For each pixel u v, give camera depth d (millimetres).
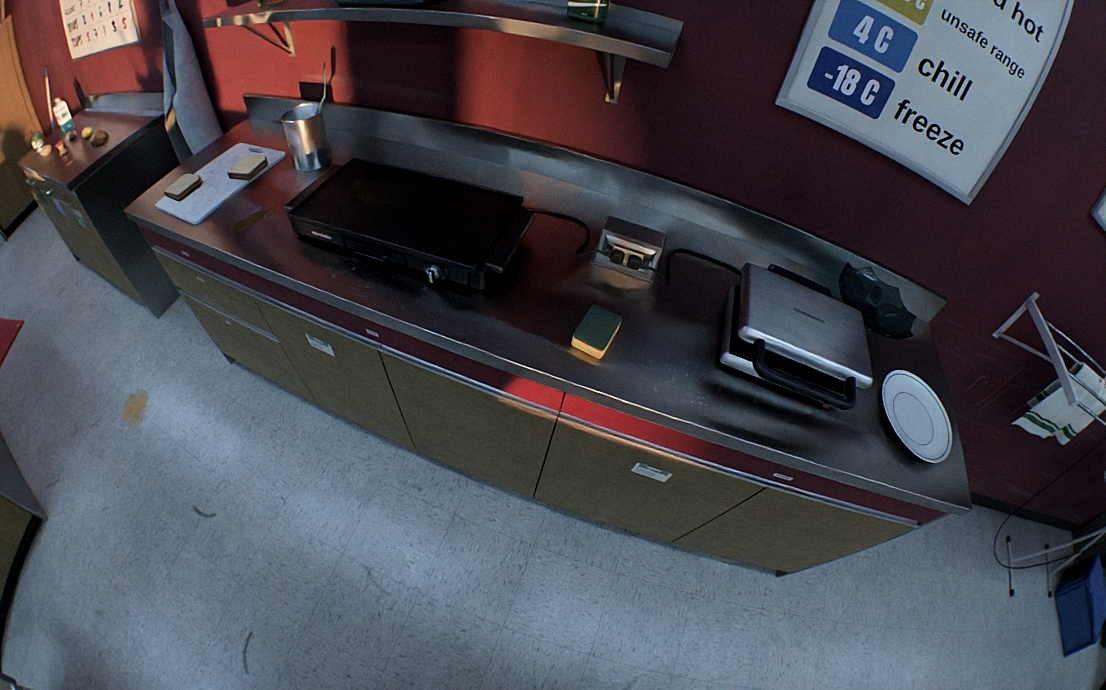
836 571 1383
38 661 539
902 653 1131
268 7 784
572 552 1390
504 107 1053
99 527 1058
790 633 1228
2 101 1284
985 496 1508
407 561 1297
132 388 1467
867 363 701
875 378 846
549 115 1034
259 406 1554
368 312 806
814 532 971
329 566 1236
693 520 1126
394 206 894
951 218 796
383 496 1425
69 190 1018
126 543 1066
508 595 1274
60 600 792
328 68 1085
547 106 1016
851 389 670
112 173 1205
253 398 1570
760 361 684
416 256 815
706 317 890
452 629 1178
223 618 1029
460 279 833
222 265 950
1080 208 543
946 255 869
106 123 1333
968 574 1330
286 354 1233
